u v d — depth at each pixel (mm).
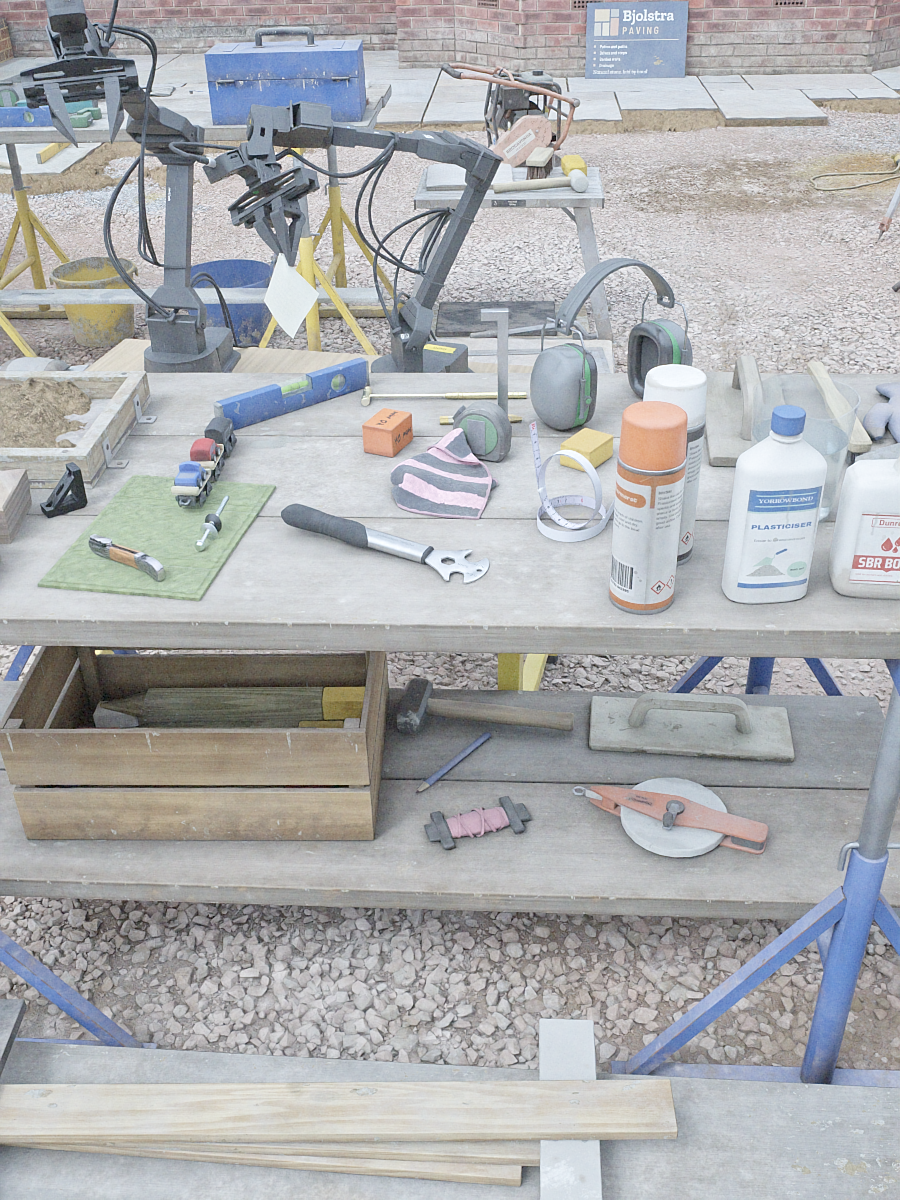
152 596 1267
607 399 1681
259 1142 1408
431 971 1816
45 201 5878
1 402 1601
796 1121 1454
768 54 8054
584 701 1927
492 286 4587
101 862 1646
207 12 9396
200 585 1277
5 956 1555
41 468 1472
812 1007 1746
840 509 1213
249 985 1811
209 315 3973
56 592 1280
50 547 1362
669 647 1210
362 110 3423
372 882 1603
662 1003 1765
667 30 7971
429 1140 1387
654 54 8027
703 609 1222
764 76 8050
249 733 1566
